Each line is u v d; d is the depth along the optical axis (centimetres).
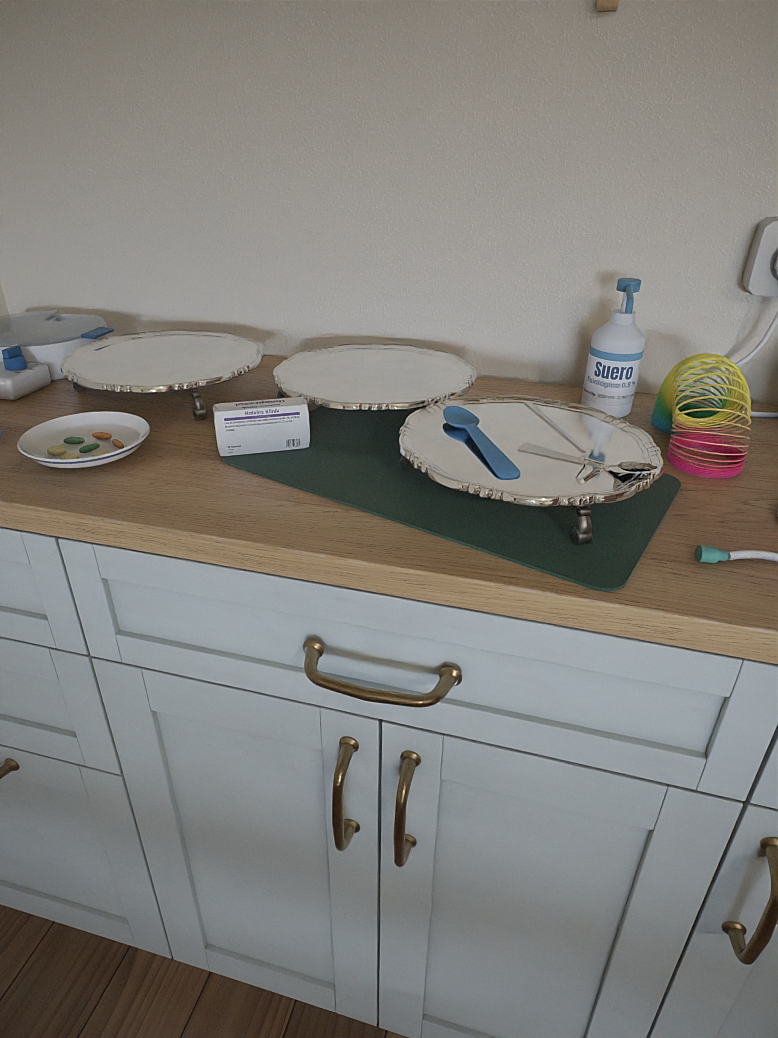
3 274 110.6
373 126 85.3
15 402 84.3
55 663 72.3
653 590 51.6
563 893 69.4
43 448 70.6
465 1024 87.7
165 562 60.5
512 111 80.5
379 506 61.9
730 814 57.0
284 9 81.8
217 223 96.8
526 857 68.2
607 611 50.4
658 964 69.5
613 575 52.7
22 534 63.7
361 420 80.0
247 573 58.5
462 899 74.7
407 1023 90.1
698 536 58.6
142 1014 101.1
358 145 86.8
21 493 63.8
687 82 74.9
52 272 108.0
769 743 53.3
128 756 77.2
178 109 90.7
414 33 79.4
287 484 65.9
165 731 74.3
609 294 87.4
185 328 106.4
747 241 80.6
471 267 90.3
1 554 65.9
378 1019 100.7
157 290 104.5
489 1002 83.5
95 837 90.1
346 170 88.6
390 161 86.7
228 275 100.2
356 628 59.2
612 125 78.6
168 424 78.9
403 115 83.8
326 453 71.8
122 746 76.6
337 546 56.4
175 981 104.9
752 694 50.6
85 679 72.2
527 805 64.4
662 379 90.8
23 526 63.1
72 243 104.5
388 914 78.7
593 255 85.7
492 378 95.1
